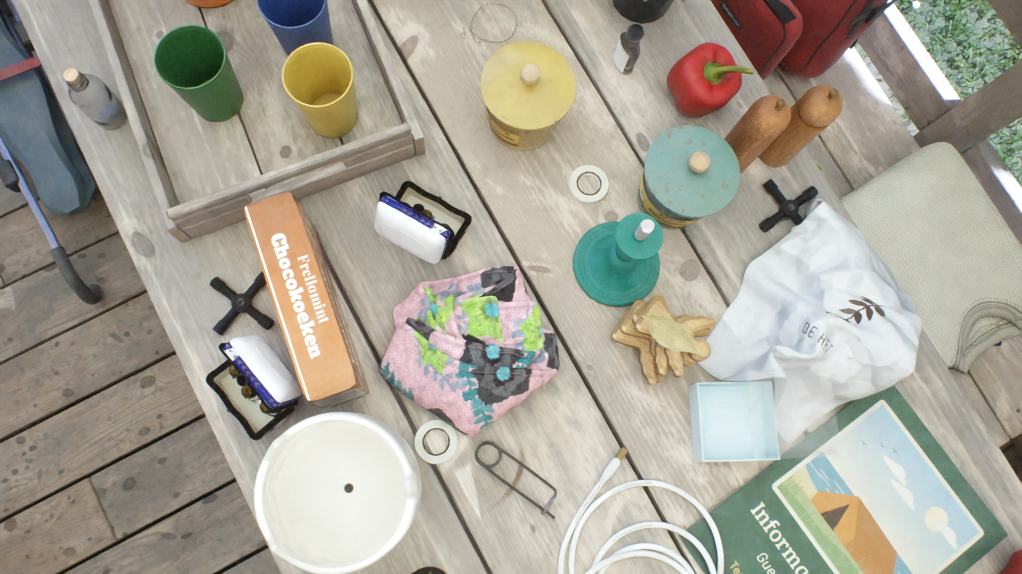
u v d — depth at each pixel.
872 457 0.850
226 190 0.795
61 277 1.603
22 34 1.569
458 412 0.797
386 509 0.770
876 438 0.855
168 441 1.548
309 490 0.769
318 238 0.874
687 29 0.955
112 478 1.526
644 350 0.843
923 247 1.129
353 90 0.820
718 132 0.929
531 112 0.815
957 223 1.142
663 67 0.942
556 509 0.826
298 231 0.760
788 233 0.907
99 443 1.539
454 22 0.938
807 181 0.922
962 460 0.863
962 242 1.143
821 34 1.144
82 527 1.504
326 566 0.688
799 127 0.823
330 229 0.875
